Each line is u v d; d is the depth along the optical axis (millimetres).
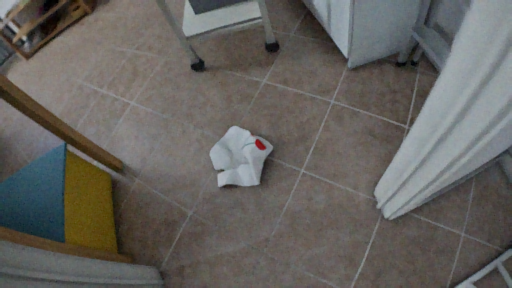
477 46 235
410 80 1011
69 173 861
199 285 866
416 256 743
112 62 1533
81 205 868
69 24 2066
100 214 960
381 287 733
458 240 721
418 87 989
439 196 800
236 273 859
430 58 1017
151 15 1660
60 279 465
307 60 1169
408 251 757
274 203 935
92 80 1514
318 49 1183
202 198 1004
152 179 1091
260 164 949
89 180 968
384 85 1029
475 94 269
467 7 552
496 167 773
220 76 1243
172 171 1084
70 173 866
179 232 966
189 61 1342
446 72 313
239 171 999
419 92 979
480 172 787
